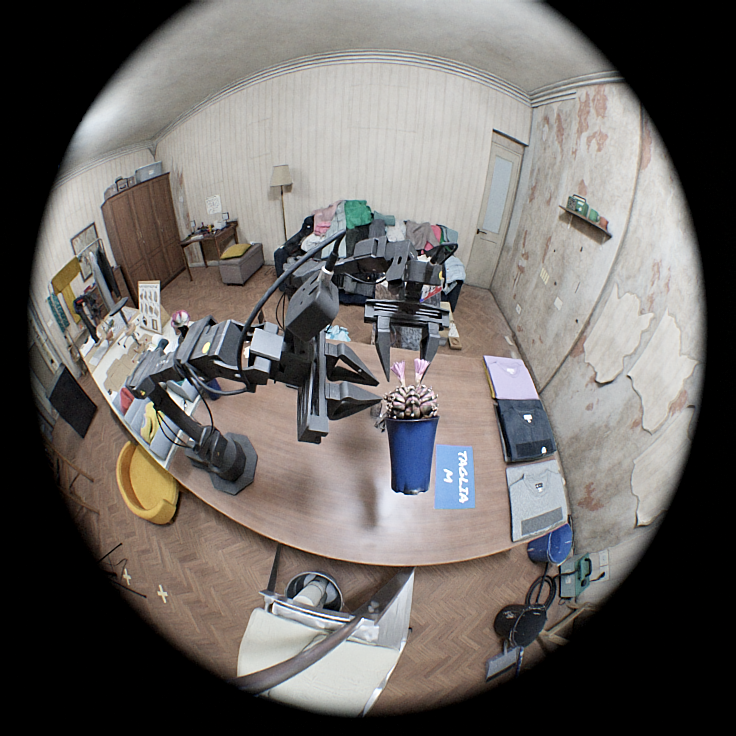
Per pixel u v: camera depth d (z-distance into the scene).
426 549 0.391
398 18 0.587
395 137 1.974
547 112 0.968
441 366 0.900
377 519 0.464
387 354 0.321
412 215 2.579
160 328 0.887
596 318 0.944
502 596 0.467
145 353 0.259
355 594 0.623
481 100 1.410
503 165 1.960
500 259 2.768
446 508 0.478
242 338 0.131
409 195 2.420
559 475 0.458
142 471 0.655
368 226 2.421
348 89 1.608
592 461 0.719
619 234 0.582
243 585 0.526
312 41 0.918
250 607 0.427
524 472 0.514
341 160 2.230
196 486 0.423
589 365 0.992
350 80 1.523
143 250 2.061
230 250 2.497
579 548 0.433
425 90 1.509
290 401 0.732
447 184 2.236
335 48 1.110
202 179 2.311
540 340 1.690
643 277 0.422
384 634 0.221
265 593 0.199
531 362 1.811
